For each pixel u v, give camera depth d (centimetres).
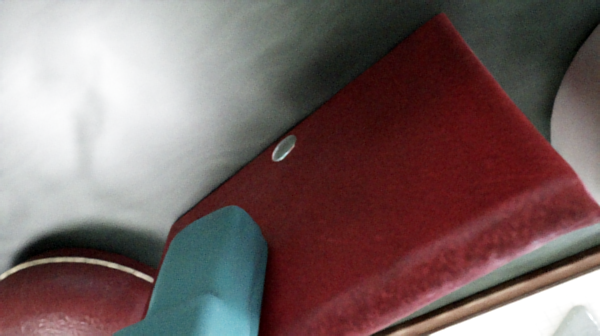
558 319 17.8
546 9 11.6
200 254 8.9
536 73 12.6
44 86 12.6
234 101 13.0
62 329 14.4
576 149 11.8
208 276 8.3
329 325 7.6
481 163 7.2
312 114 13.0
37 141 13.6
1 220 15.3
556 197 6.1
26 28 11.7
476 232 6.6
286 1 11.4
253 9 11.5
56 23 11.7
